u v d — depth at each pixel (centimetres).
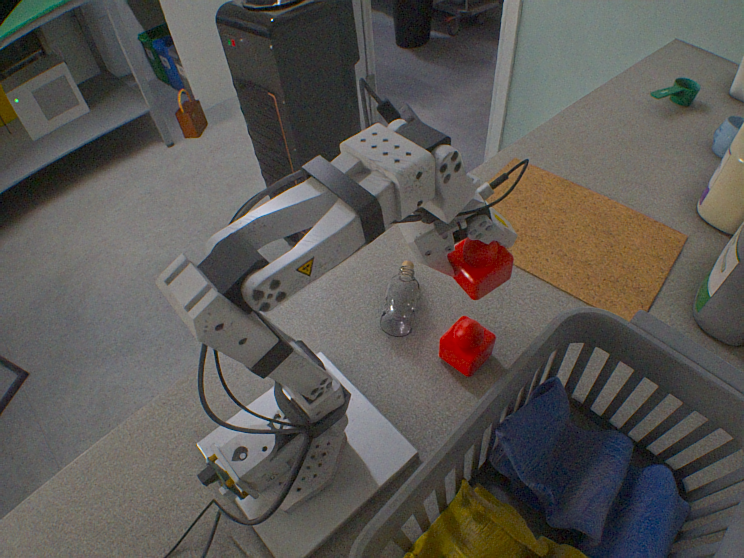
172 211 204.1
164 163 227.5
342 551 38.8
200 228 196.2
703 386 32.4
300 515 39.3
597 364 48.7
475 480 41.5
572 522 33.1
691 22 96.0
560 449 41.1
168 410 47.0
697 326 51.2
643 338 34.1
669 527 33.1
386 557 38.4
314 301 54.9
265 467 35.9
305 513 39.3
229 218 199.2
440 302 54.3
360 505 39.7
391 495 41.5
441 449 29.5
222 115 253.0
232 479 33.4
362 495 40.1
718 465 41.7
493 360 49.4
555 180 66.7
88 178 224.7
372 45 205.3
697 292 52.8
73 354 159.6
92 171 228.3
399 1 269.7
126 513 40.8
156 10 263.4
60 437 140.5
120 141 244.2
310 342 51.5
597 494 34.4
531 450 37.2
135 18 257.1
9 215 211.7
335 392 34.0
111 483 42.5
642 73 88.4
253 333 23.2
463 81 265.9
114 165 230.0
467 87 261.3
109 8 171.1
